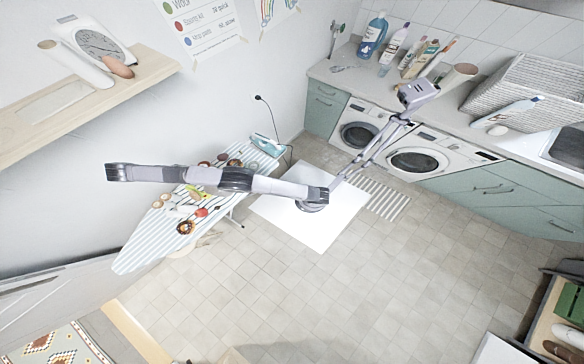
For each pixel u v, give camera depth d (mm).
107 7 370
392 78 1051
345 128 1416
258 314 1337
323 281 1409
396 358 1215
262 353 1247
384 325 1287
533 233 1323
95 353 1271
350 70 1089
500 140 861
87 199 670
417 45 921
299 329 1294
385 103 990
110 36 342
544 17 707
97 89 380
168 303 1383
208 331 1306
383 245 1499
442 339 1246
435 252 1465
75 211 671
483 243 1481
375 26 929
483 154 957
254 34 662
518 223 1317
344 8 926
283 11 676
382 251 1481
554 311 1192
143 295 1410
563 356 1042
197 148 909
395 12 946
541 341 1138
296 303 1357
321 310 1335
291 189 440
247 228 1590
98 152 572
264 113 1126
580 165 993
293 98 1257
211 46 579
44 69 370
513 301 1319
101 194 698
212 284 1425
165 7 432
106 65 346
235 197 819
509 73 861
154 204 719
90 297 1068
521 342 1227
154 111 605
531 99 680
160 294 1409
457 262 1431
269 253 1504
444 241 1496
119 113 532
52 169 515
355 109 1205
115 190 733
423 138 1098
